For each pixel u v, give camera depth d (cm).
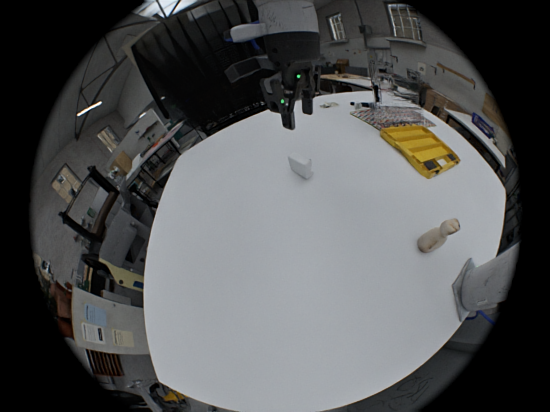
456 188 18.2
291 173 38.6
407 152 28.2
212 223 37.1
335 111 55.8
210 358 17.1
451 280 10.7
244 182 42.3
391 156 32.0
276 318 20.7
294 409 7.2
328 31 255.5
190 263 32.0
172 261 34.1
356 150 36.9
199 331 21.3
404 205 23.8
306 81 15.8
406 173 27.5
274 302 22.5
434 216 19.2
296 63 11.8
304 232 28.4
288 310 21.0
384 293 17.2
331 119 51.4
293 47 8.7
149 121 307.1
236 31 5.7
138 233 52.4
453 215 16.4
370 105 47.9
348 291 19.9
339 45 296.7
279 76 12.7
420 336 8.8
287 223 30.6
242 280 26.4
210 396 9.8
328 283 21.8
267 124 63.6
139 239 75.1
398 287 16.6
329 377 11.3
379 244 22.1
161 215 49.5
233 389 11.9
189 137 466.1
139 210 90.6
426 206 21.3
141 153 351.6
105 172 323.6
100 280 133.2
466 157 18.6
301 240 27.7
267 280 25.1
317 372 12.6
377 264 20.4
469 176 15.9
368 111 49.7
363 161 33.9
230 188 42.8
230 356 17.3
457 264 11.2
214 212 39.2
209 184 48.1
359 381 8.6
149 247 41.4
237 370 15.1
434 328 7.8
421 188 23.8
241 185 41.9
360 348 13.2
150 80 52.3
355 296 19.0
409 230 20.8
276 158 44.4
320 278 22.7
